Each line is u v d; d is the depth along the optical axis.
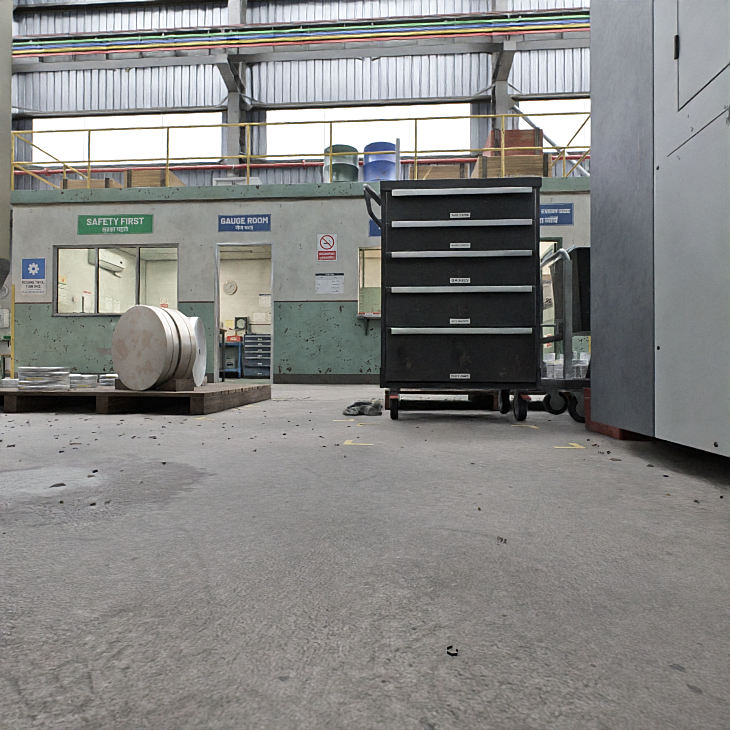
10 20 0.819
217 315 6.914
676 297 1.022
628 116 1.238
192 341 2.468
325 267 6.775
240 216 6.870
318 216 6.791
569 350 1.979
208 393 2.312
